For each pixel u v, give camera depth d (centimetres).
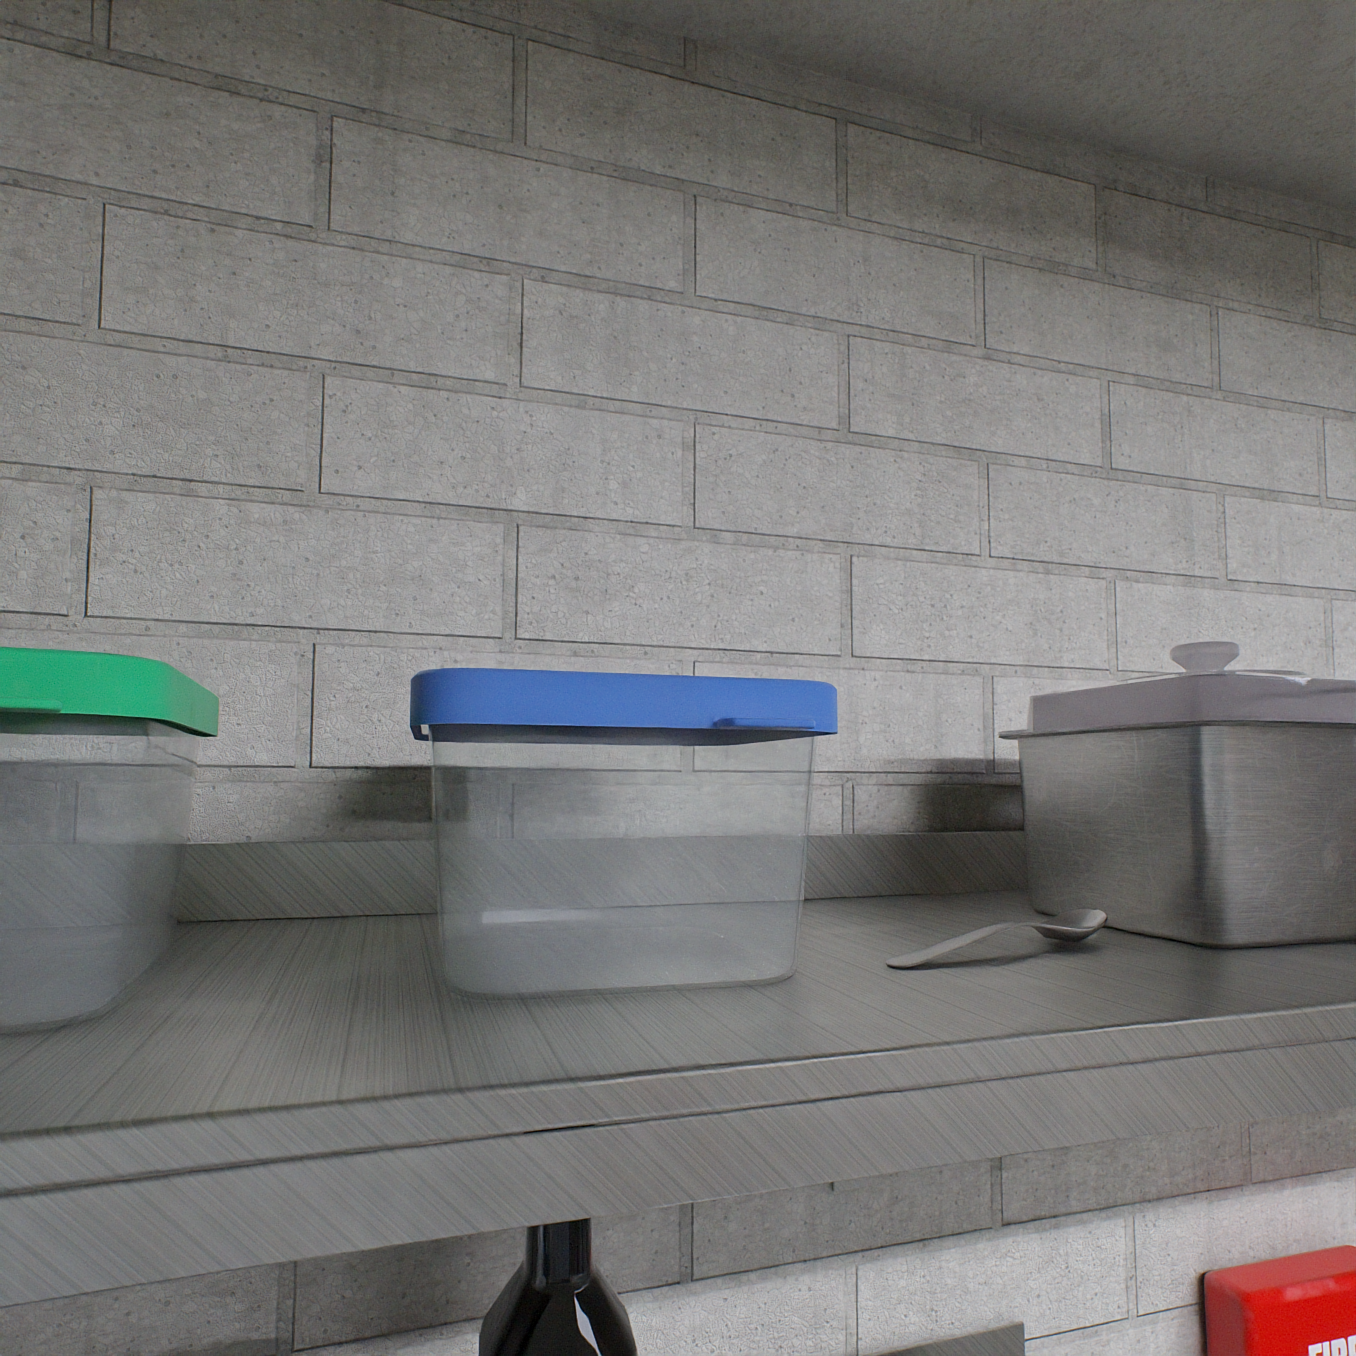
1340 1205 69.9
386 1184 20.9
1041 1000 30.8
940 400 63.4
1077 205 68.5
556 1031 26.8
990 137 66.3
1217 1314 63.5
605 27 57.4
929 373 63.3
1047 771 49.9
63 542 46.2
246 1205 20.0
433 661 51.5
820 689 32.8
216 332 49.1
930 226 64.2
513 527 53.5
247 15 50.7
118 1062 23.5
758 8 57.0
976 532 63.6
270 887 47.5
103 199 47.8
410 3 53.6
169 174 48.9
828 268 61.3
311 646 49.6
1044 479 65.8
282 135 50.9
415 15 53.7
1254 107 65.5
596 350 55.8
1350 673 74.2
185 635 47.6
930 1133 25.4
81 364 47.0
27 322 46.3
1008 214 66.4
